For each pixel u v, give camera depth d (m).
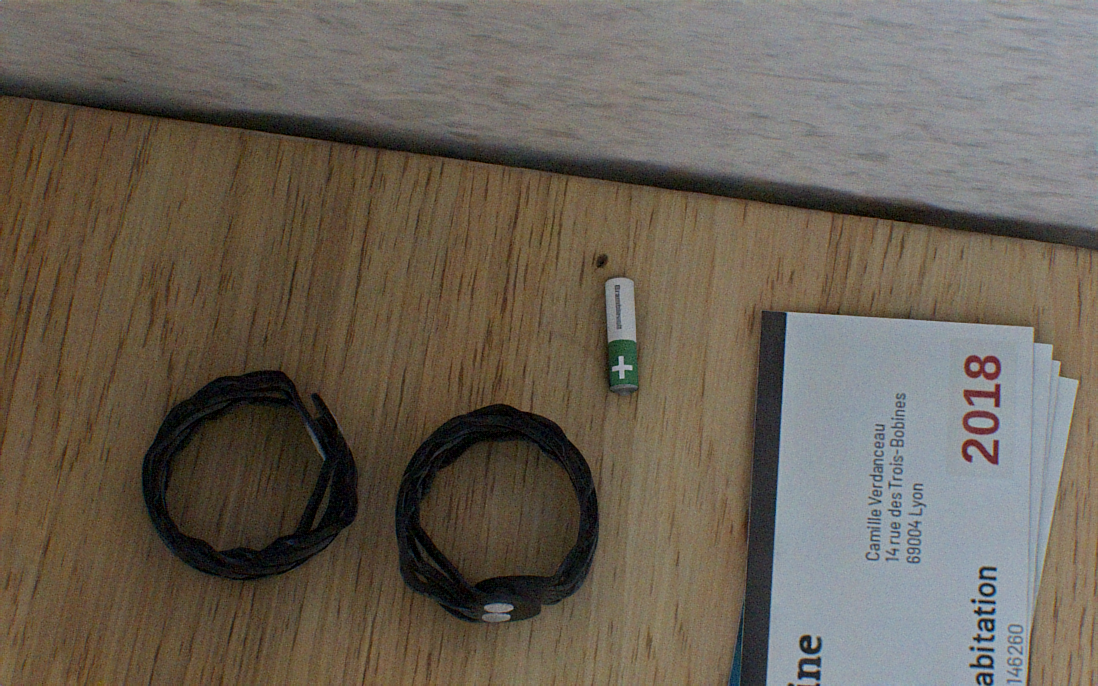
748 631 1.055
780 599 1.059
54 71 1.140
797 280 1.106
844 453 1.077
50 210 1.123
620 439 1.086
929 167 1.091
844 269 1.107
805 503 1.071
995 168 1.083
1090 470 1.077
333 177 1.125
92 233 1.120
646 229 1.114
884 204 1.129
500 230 1.116
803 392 1.085
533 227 1.116
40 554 1.077
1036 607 1.060
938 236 1.110
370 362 1.099
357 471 1.085
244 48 1.092
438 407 1.092
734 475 1.080
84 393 1.098
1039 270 1.105
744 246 1.111
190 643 1.064
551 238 1.114
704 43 1.026
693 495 1.078
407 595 1.068
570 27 1.032
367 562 1.073
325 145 1.130
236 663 1.061
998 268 1.105
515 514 1.077
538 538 1.074
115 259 1.116
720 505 1.077
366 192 1.122
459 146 1.144
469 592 1.039
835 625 1.055
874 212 1.138
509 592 1.044
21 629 1.067
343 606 1.067
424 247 1.114
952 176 1.095
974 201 1.113
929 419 1.081
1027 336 1.091
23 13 1.095
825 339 1.092
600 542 1.073
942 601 1.057
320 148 1.129
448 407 1.092
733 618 1.062
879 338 1.092
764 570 1.063
